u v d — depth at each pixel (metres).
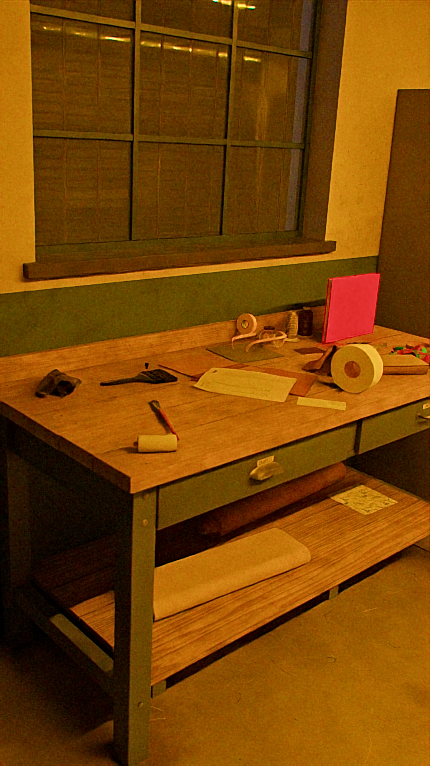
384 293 3.278
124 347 2.436
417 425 2.456
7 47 1.949
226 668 2.328
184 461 1.719
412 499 2.978
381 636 2.519
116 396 2.116
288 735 2.077
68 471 1.952
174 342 2.576
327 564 2.484
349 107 2.896
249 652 2.406
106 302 2.371
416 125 3.025
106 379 2.260
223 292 2.703
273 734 2.078
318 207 3.002
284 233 3.013
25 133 2.044
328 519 2.784
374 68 2.934
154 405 2.036
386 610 2.662
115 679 1.901
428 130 2.990
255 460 1.942
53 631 2.154
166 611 2.134
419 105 3.000
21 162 2.058
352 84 2.873
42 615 2.191
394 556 3.018
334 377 2.276
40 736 2.029
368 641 2.490
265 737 2.066
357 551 2.574
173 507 1.782
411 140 3.053
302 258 2.943
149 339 2.498
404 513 2.860
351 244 3.127
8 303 2.143
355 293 2.837
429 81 3.192
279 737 2.068
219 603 2.245
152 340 2.507
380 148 3.089
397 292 3.227
